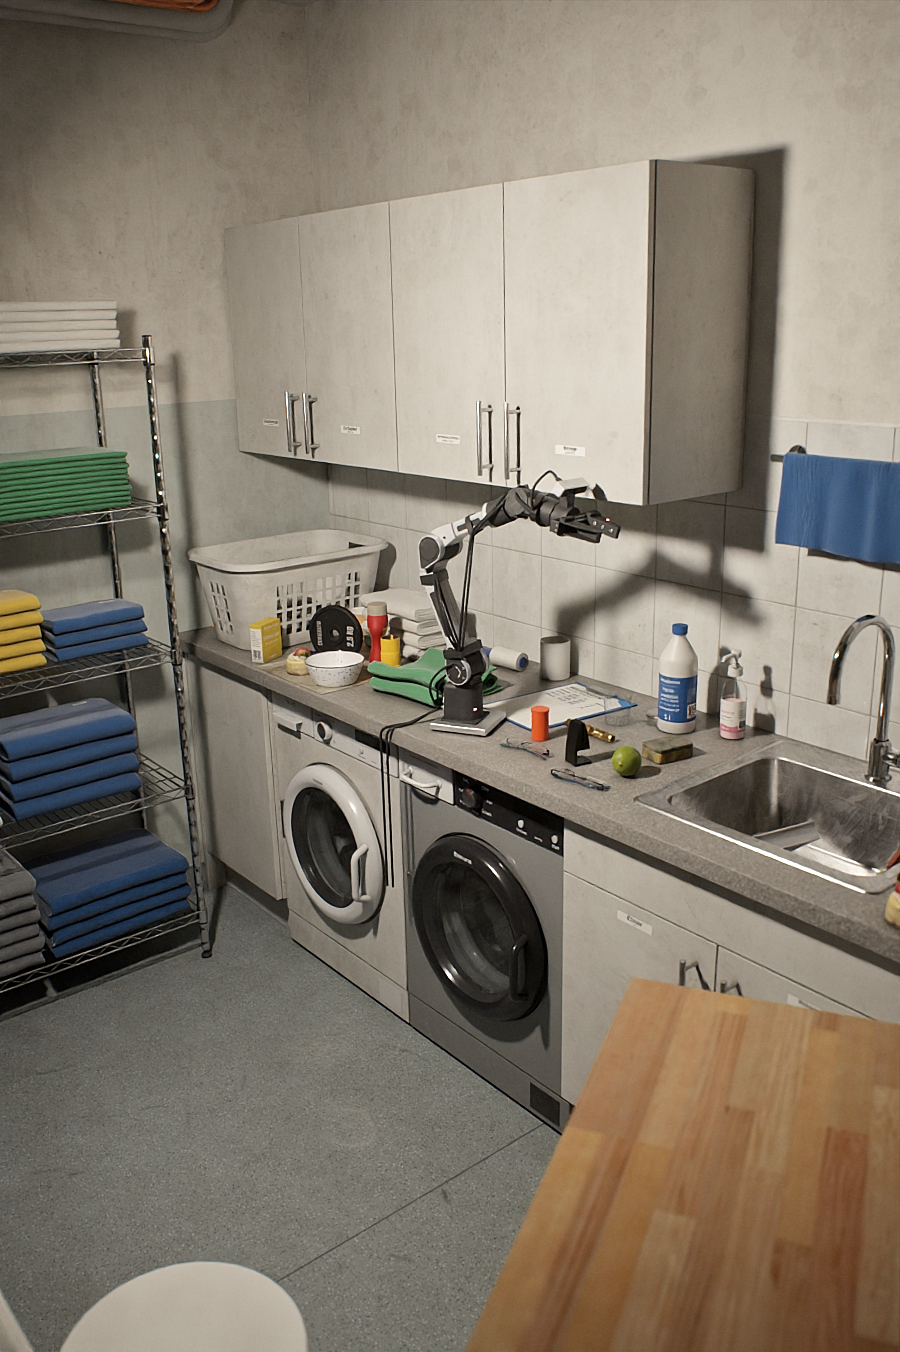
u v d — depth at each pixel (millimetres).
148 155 3167
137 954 3432
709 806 2338
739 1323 1018
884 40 2041
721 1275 1072
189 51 3172
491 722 2628
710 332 2322
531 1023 2600
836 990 1867
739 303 2361
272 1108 2735
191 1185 2487
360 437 3020
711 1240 1115
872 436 2232
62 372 3151
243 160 3348
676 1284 1063
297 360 3180
